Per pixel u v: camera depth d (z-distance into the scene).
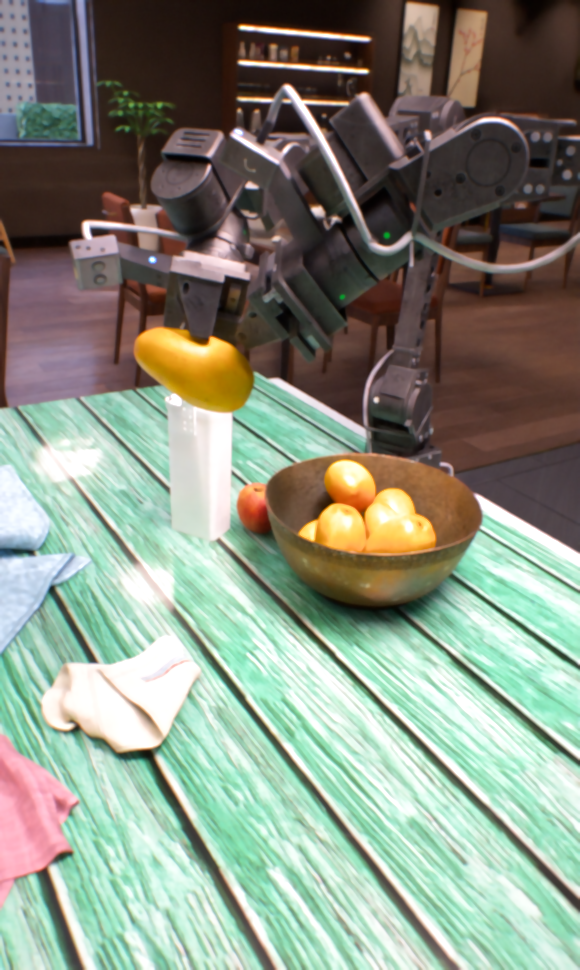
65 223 7.276
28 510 1.181
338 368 4.370
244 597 1.008
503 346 4.918
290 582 1.044
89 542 1.114
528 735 0.808
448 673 0.890
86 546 1.104
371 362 3.907
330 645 0.927
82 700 0.783
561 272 7.253
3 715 0.801
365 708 0.833
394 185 0.604
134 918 0.611
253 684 0.860
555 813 0.719
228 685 0.856
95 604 0.980
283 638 0.935
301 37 7.740
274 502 1.053
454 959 0.592
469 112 9.150
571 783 0.752
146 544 1.115
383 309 3.799
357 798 0.725
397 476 1.132
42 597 0.975
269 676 0.873
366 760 0.767
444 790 0.738
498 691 0.866
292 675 0.876
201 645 0.917
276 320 0.629
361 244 0.598
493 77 9.134
